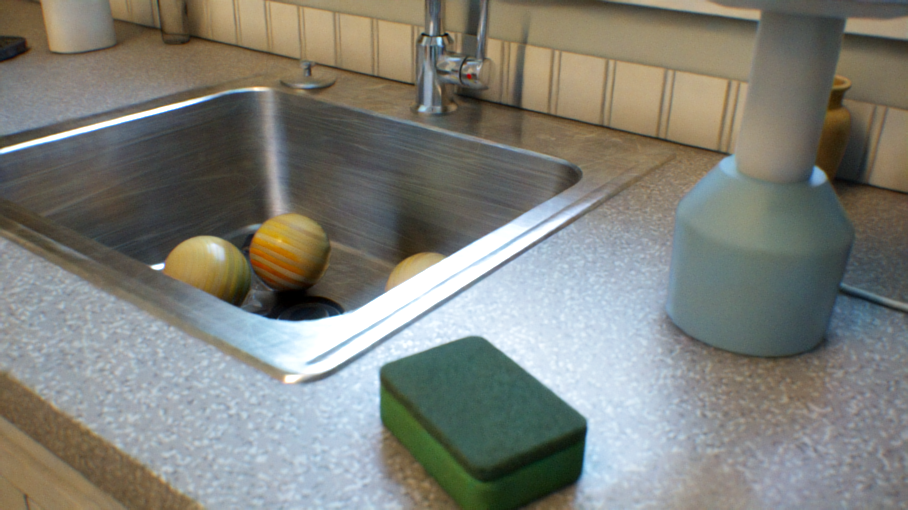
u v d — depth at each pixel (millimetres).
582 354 500
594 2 853
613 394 464
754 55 472
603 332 523
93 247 612
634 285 578
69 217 864
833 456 420
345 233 1005
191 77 1050
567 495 392
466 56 878
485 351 442
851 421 446
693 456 419
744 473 408
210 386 465
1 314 530
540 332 521
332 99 964
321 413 445
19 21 1338
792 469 411
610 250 627
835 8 380
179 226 975
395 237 957
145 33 1274
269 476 401
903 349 511
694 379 479
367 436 429
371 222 973
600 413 449
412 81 1029
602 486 398
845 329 531
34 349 495
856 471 411
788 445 428
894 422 446
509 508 379
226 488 393
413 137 899
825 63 451
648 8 821
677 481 402
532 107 936
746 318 488
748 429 439
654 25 823
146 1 1291
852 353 506
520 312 543
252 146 1026
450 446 376
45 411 456
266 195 1052
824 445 428
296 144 1012
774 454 421
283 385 467
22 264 592
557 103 918
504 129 875
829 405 459
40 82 1018
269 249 862
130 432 428
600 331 524
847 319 542
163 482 397
